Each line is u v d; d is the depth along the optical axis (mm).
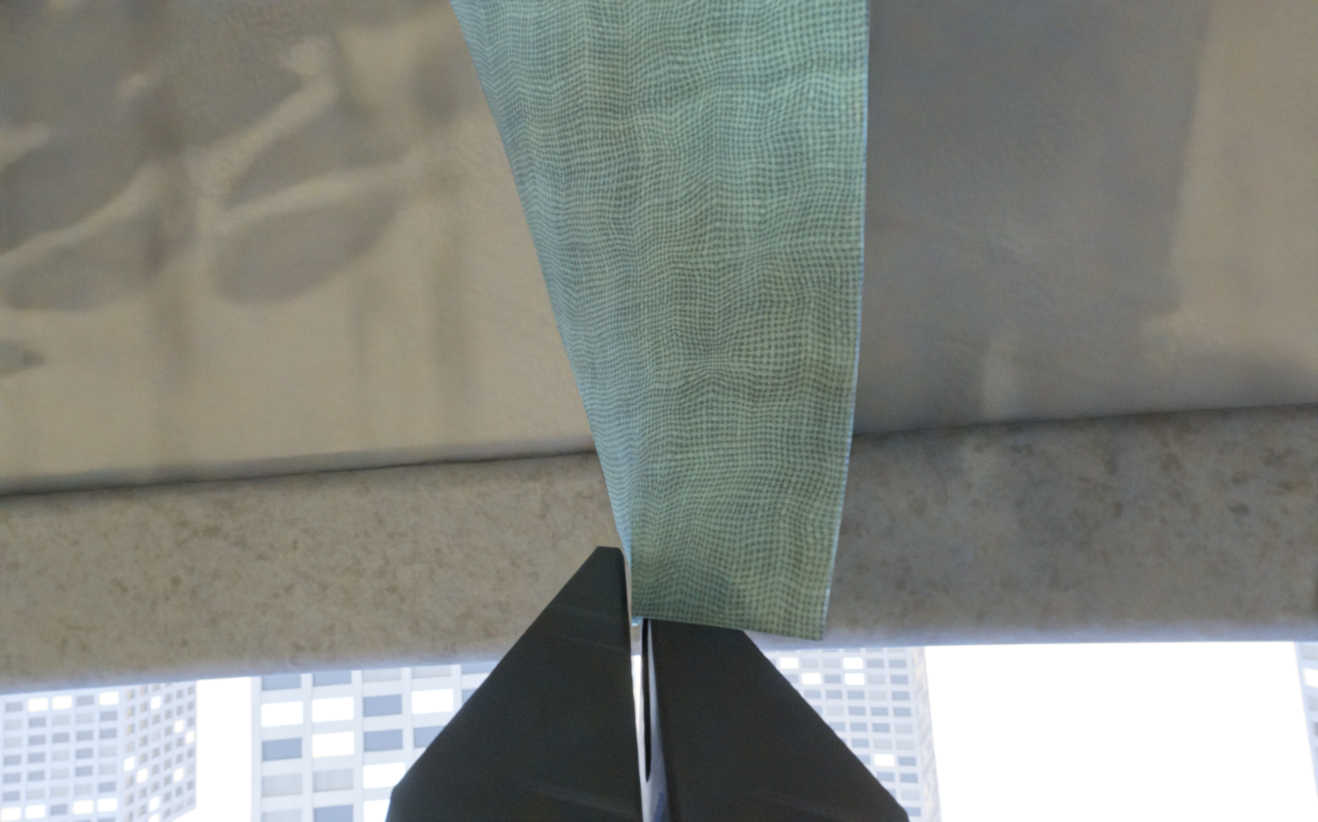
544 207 169
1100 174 211
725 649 144
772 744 129
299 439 236
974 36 217
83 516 229
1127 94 211
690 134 149
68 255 247
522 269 230
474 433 229
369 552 219
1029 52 215
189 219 243
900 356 215
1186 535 194
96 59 248
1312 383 203
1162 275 208
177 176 244
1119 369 208
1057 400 210
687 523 149
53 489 244
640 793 120
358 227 236
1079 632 197
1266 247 206
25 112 250
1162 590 194
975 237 214
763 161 143
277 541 222
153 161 245
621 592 153
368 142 237
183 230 243
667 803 121
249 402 238
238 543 224
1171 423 197
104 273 245
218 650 223
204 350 240
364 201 236
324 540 221
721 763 125
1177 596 193
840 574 203
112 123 247
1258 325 205
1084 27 213
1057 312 211
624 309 160
